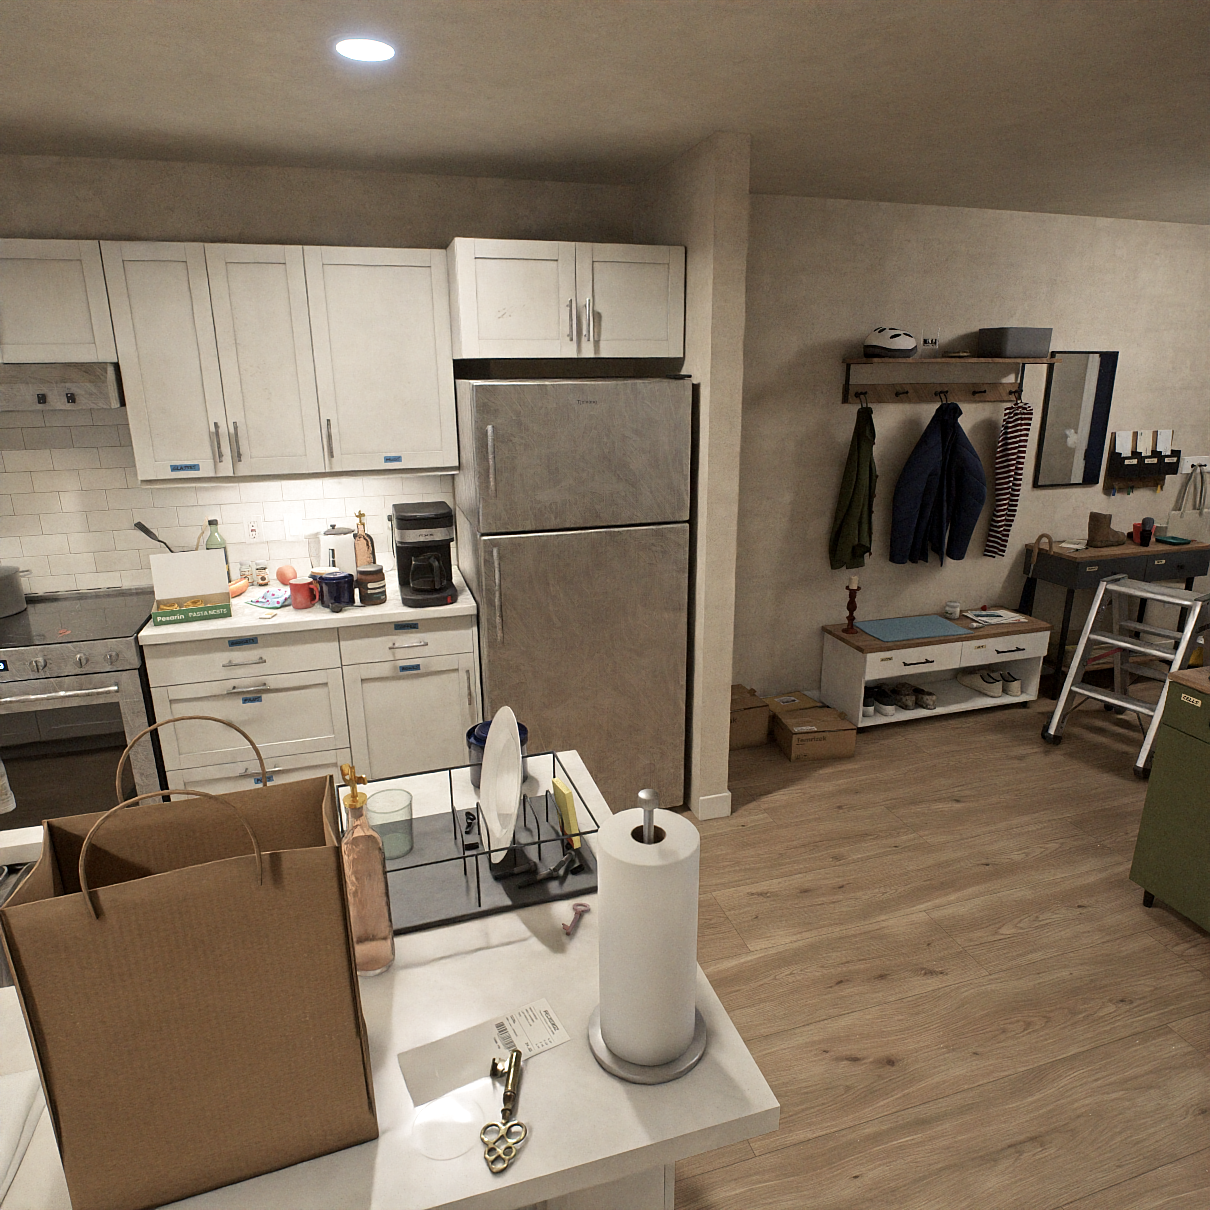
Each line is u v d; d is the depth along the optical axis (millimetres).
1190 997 2237
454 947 1163
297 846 911
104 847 833
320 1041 815
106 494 2968
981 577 4298
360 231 2992
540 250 2630
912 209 3619
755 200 3399
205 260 2596
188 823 861
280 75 1970
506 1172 833
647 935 894
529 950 1156
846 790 3369
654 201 3030
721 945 2470
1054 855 2904
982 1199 1697
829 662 4040
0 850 1409
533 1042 995
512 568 2721
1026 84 2063
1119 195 3415
